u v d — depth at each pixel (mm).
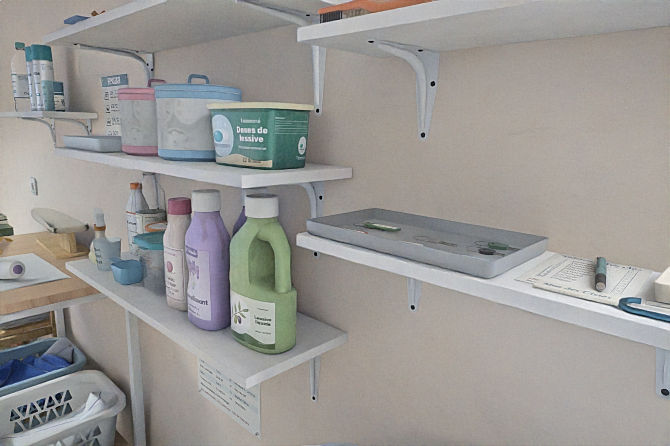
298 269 978
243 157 765
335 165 863
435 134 708
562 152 586
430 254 531
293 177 734
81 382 1824
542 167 605
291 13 796
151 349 1573
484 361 702
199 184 1212
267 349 799
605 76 543
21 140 2364
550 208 605
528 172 619
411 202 755
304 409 1027
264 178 693
